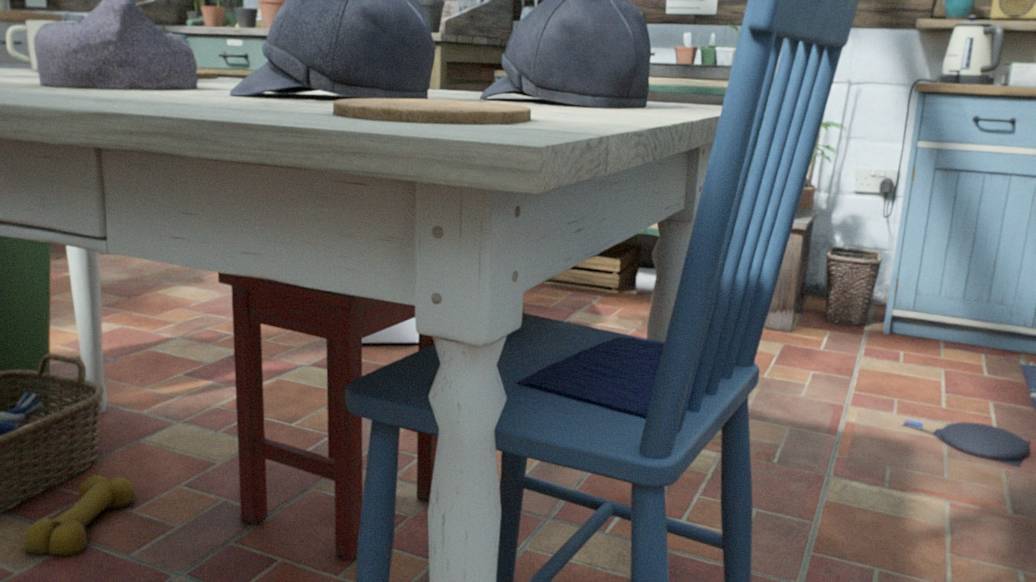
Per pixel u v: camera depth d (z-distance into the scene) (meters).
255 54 3.462
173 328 2.648
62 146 0.881
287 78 1.066
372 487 1.018
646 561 0.872
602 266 3.257
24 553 1.453
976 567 1.526
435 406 0.752
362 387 1.003
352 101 0.843
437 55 3.134
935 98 2.683
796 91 0.916
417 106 0.802
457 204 0.696
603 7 1.150
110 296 2.959
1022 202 2.650
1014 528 1.664
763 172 0.885
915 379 2.463
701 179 1.331
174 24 4.121
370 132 0.659
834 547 1.572
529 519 1.626
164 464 1.783
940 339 2.843
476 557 0.777
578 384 1.027
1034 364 2.624
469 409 0.739
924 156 2.728
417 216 0.714
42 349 2.059
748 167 0.823
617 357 1.127
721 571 1.482
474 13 3.293
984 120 2.611
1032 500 1.778
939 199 2.742
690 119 0.989
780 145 0.933
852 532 1.626
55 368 2.285
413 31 1.061
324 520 1.594
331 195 0.763
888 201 3.188
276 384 2.236
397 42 1.048
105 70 1.113
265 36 3.644
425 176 0.646
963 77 2.685
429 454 1.650
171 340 2.546
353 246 0.765
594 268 3.270
